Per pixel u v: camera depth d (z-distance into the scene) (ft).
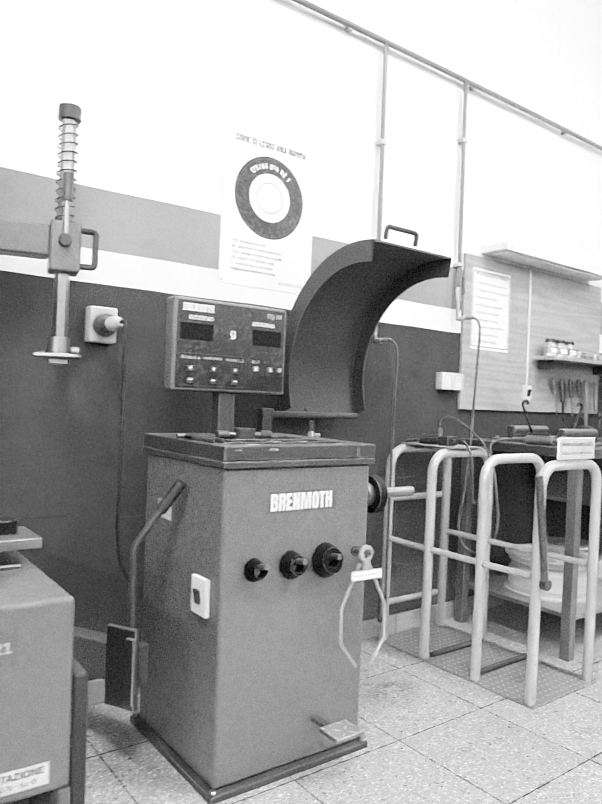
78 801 4.365
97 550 7.193
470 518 10.435
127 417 7.358
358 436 9.395
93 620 7.185
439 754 6.430
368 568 6.287
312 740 6.179
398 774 6.053
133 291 7.359
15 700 4.112
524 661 8.846
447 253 10.401
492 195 11.029
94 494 7.158
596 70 12.869
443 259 7.711
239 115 8.099
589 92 12.732
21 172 6.616
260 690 5.813
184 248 7.713
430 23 10.052
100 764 6.008
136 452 7.432
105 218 7.145
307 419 8.849
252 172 8.226
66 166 6.230
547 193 11.964
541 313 11.850
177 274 7.670
